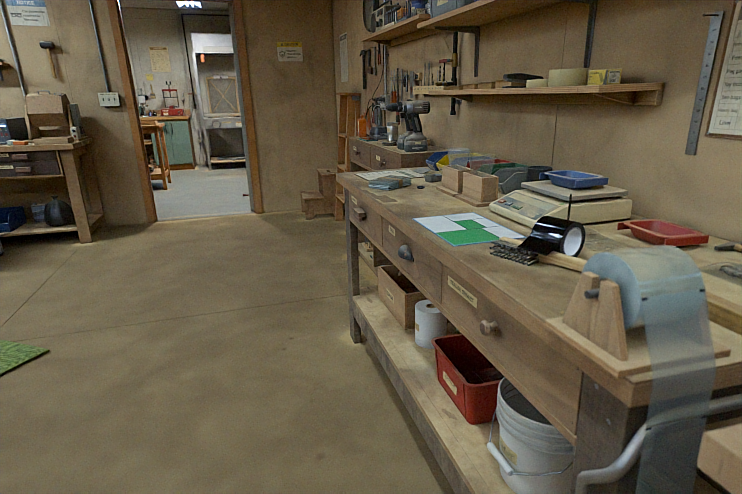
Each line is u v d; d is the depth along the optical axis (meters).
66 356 2.396
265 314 2.778
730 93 1.107
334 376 2.153
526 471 1.141
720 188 1.154
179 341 2.502
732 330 0.730
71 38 4.269
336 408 1.936
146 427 1.865
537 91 1.451
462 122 2.360
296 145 5.056
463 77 2.304
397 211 1.507
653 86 1.258
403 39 2.951
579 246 1.041
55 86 4.337
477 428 1.410
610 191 1.304
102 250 4.032
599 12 1.454
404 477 1.587
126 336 2.574
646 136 1.335
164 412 1.948
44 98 4.084
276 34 4.700
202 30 8.308
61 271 3.569
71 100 4.398
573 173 1.428
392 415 1.886
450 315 1.216
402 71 2.988
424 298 1.979
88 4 4.233
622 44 1.384
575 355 0.714
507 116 1.976
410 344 1.881
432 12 2.025
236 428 1.840
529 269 0.996
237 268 3.529
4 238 4.451
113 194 4.712
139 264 3.671
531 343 0.876
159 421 1.896
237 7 4.533
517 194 1.436
